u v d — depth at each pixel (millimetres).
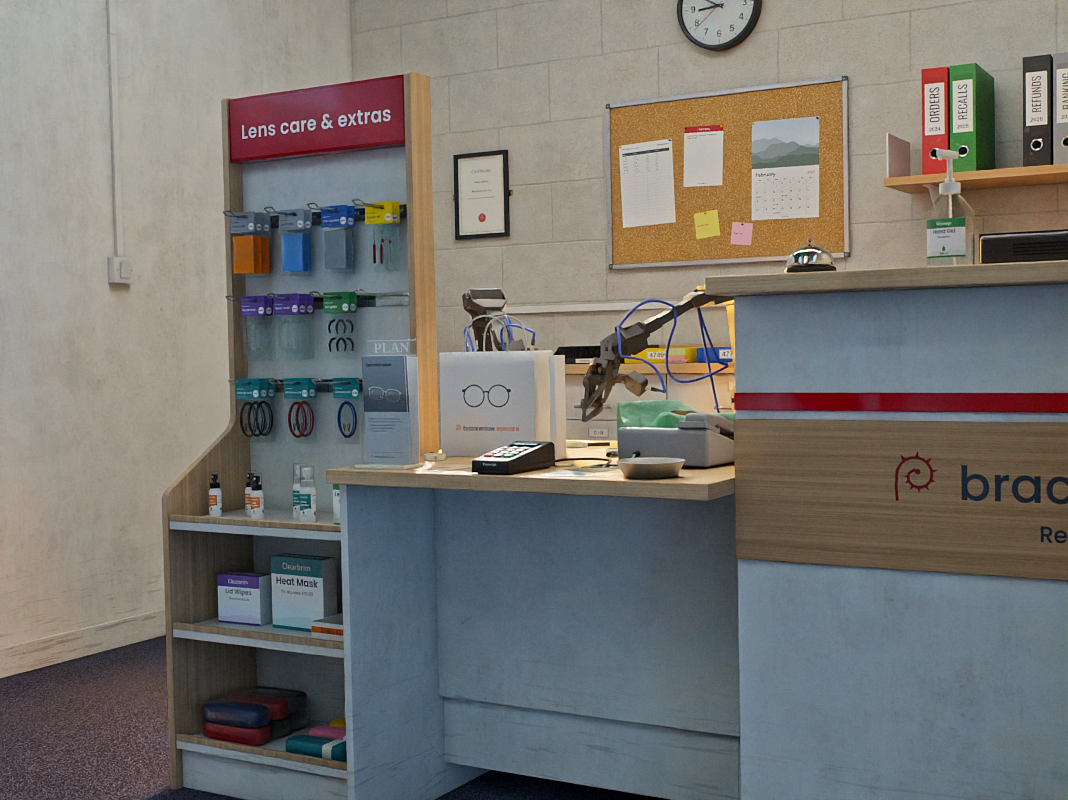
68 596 4349
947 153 2136
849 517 2241
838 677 2272
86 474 4410
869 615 2240
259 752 2917
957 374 2150
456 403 2889
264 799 2938
